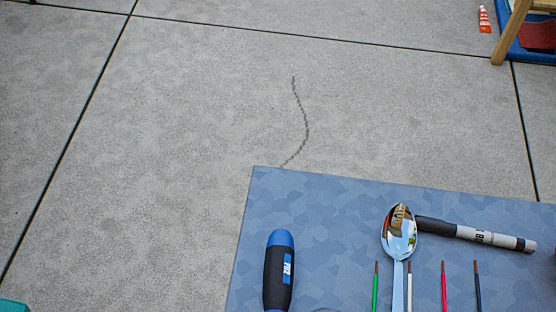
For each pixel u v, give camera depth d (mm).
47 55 2047
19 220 1609
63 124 1843
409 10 2312
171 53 2083
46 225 1603
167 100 1932
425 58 2128
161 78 1998
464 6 2345
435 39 2202
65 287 1487
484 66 2114
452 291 566
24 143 1786
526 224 621
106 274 1516
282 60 2086
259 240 593
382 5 2326
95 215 1630
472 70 2097
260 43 2141
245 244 590
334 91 1995
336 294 559
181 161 1768
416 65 2101
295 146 1827
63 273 1512
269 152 1806
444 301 554
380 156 1816
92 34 2131
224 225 1628
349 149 1829
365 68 2078
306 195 633
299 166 1776
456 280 574
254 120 1891
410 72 2075
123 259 1546
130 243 1578
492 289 570
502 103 1993
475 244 602
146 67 2030
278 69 2054
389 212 603
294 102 1952
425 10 2317
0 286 1482
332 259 583
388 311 550
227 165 1766
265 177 646
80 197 1667
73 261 1536
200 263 1548
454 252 595
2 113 1861
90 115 1873
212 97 1950
